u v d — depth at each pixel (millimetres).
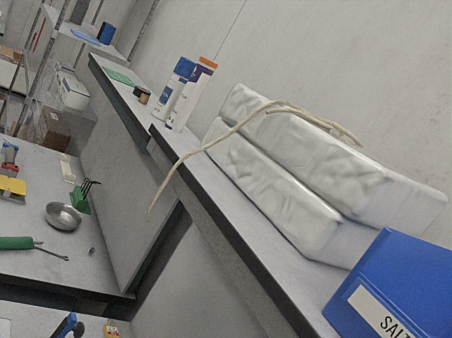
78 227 1578
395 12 854
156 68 1895
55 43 4813
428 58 761
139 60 2127
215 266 959
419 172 715
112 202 1617
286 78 1090
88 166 2019
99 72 1690
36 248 1342
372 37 886
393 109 793
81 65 3274
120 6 2767
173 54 1774
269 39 1205
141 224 1347
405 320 387
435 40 760
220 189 721
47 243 1400
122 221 1484
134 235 1368
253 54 1254
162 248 1385
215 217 635
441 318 530
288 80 1081
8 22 5016
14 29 5067
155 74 1884
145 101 1400
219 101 1343
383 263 456
